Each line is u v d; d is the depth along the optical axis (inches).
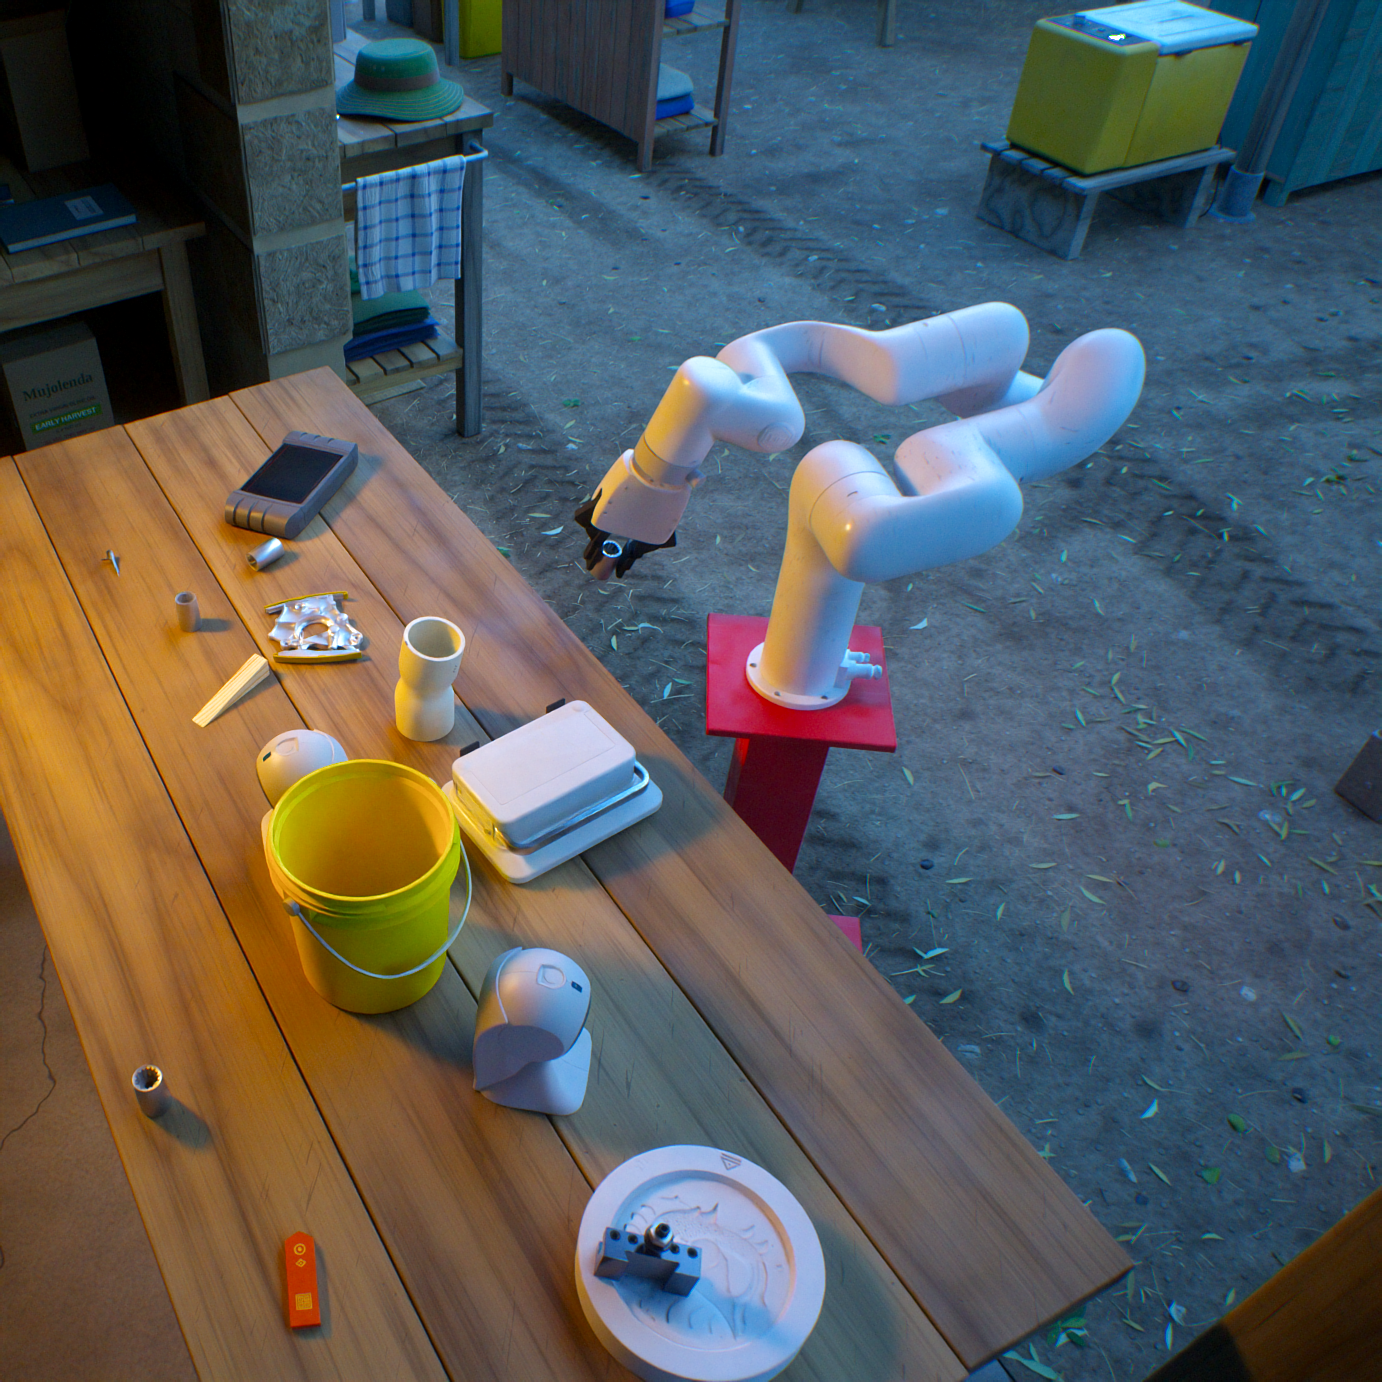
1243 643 105.70
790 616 55.75
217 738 59.49
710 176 182.38
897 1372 37.93
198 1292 41.11
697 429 52.88
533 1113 45.02
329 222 98.18
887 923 87.72
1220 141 157.19
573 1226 41.99
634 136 182.64
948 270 157.39
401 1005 48.13
